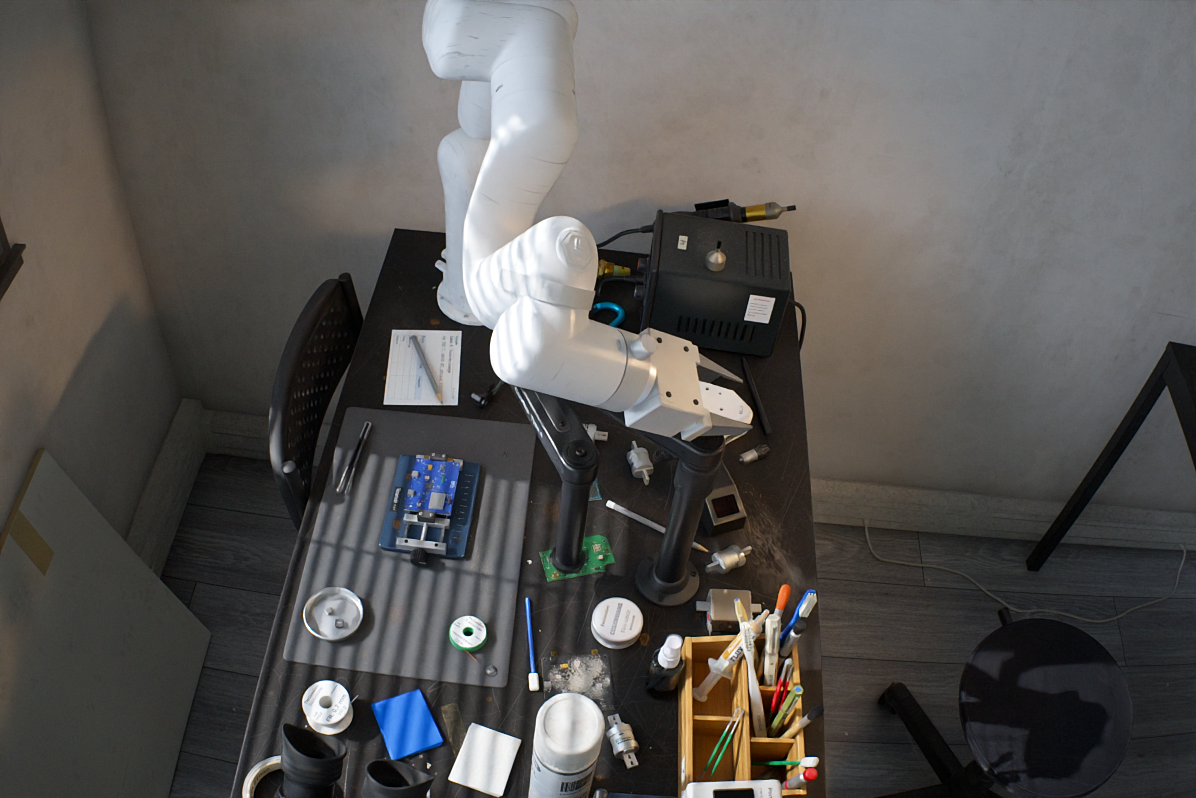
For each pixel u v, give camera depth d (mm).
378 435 1379
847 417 2038
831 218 1668
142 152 1664
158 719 1712
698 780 1059
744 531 1320
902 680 1988
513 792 1063
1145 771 1833
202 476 2199
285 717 1096
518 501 1324
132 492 1936
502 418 1418
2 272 1313
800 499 1361
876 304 1803
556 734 892
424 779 670
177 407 2149
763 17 1402
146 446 1992
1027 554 2217
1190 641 2061
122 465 1876
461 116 1270
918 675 1997
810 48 1432
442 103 1563
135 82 1550
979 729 1397
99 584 1610
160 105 1586
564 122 937
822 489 2175
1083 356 1845
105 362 1755
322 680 1133
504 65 954
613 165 1629
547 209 1709
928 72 1436
